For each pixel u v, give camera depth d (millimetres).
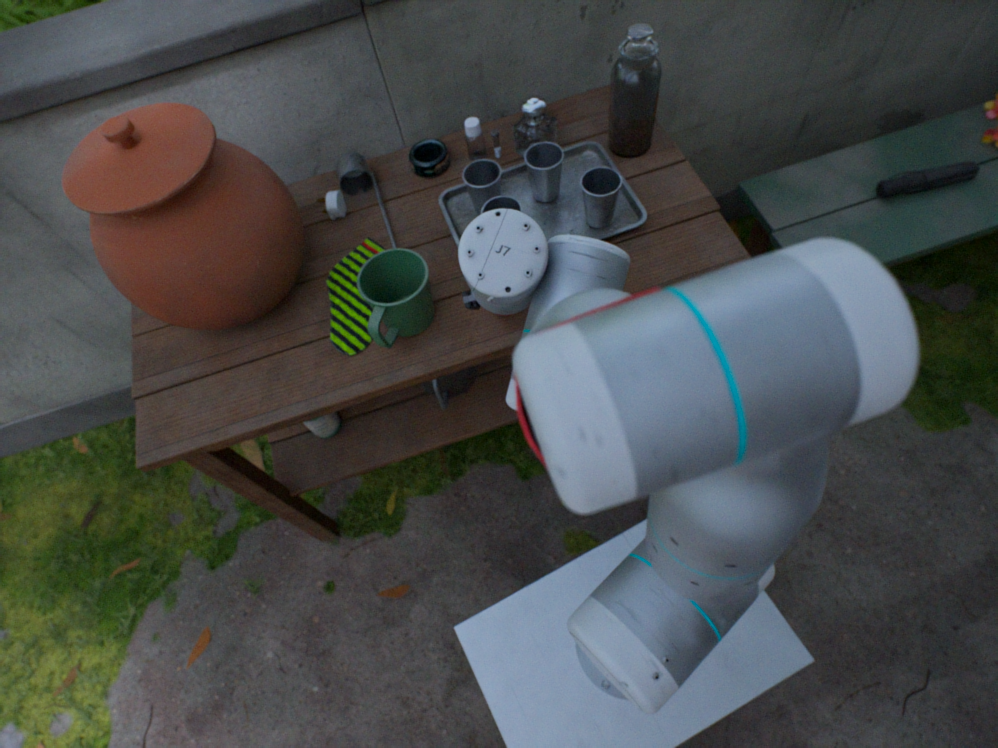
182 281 907
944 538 1500
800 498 348
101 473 1880
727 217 2022
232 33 1080
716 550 384
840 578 1485
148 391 1078
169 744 1490
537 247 633
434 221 1192
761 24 1420
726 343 268
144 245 879
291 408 1025
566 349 282
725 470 347
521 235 637
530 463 1727
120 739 1509
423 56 1239
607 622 573
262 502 1337
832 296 270
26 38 1127
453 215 1191
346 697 1491
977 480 1556
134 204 823
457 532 1656
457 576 1599
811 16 1443
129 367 1774
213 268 911
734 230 2029
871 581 1474
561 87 1402
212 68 1138
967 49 1692
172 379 1084
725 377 266
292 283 1067
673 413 266
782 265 287
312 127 1302
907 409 1668
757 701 1383
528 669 936
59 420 1873
